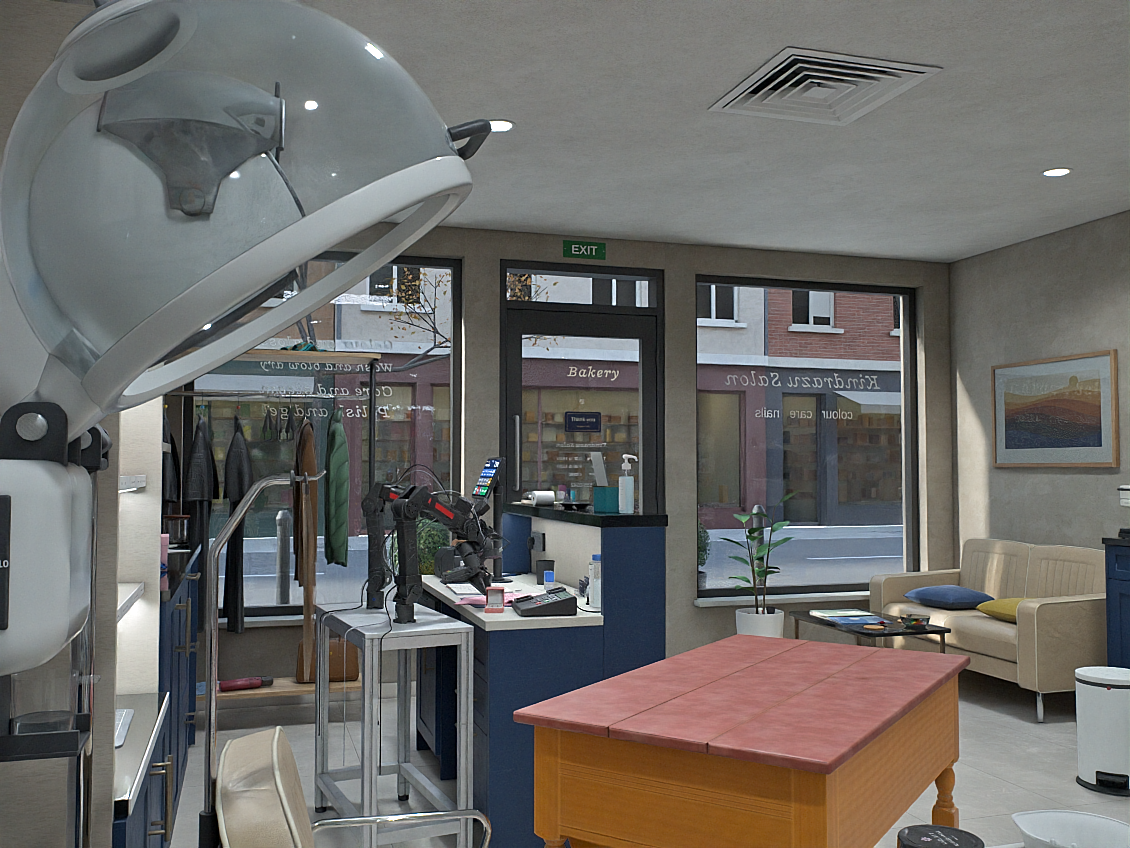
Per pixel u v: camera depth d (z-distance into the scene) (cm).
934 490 650.0
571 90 359.4
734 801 173.4
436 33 312.4
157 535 266.6
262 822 112.9
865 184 478.1
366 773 299.7
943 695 235.1
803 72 340.3
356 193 73.0
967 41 318.3
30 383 118.5
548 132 404.3
